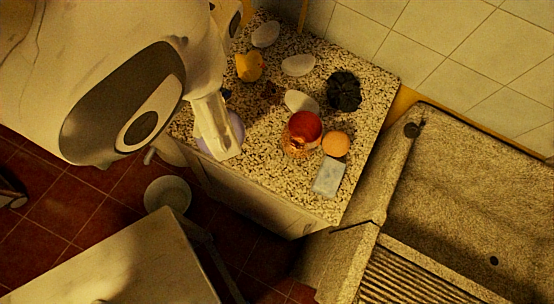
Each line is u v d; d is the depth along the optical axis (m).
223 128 0.352
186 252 0.620
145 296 0.584
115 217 1.443
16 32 0.183
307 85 0.787
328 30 0.814
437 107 0.875
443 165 1.027
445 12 0.623
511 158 0.841
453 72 0.737
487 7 0.578
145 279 0.594
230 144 0.367
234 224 1.503
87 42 0.175
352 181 0.713
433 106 0.879
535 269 1.102
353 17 0.740
